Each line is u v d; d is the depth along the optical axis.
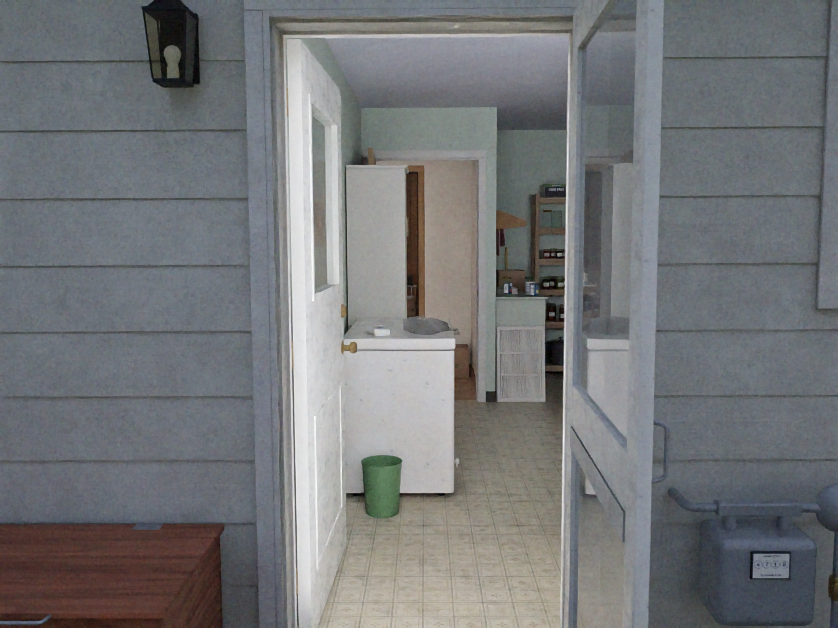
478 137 6.449
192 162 2.339
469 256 7.961
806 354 2.381
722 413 2.402
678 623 2.466
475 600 3.046
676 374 2.388
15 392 2.409
